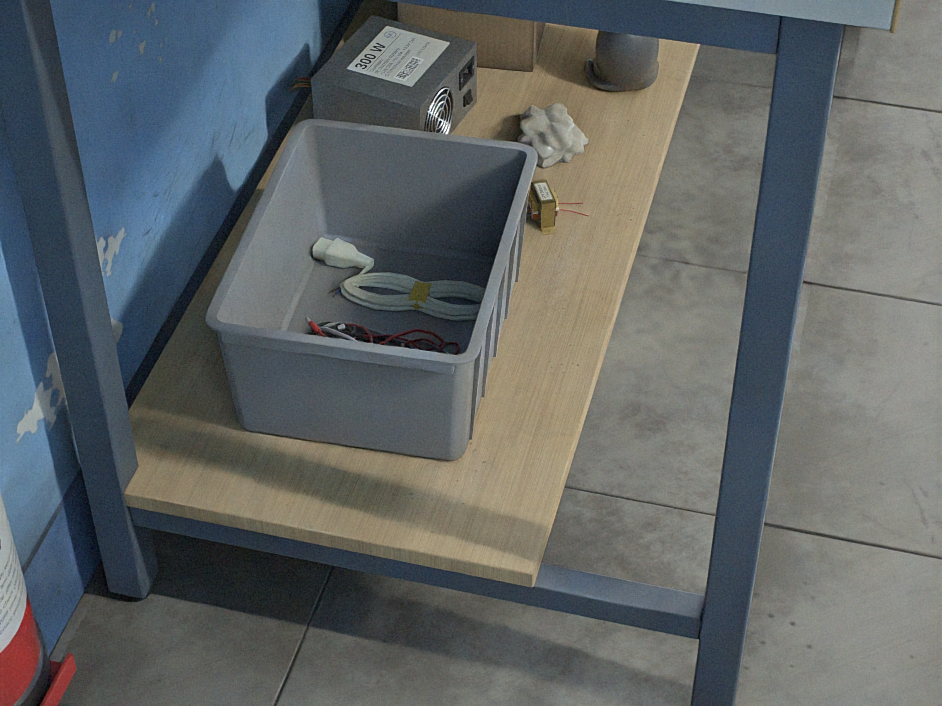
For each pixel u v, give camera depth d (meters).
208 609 1.811
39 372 1.634
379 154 1.885
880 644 1.773
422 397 1.663
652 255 2.215
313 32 2.251
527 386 1.801
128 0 1.684
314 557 1.693
